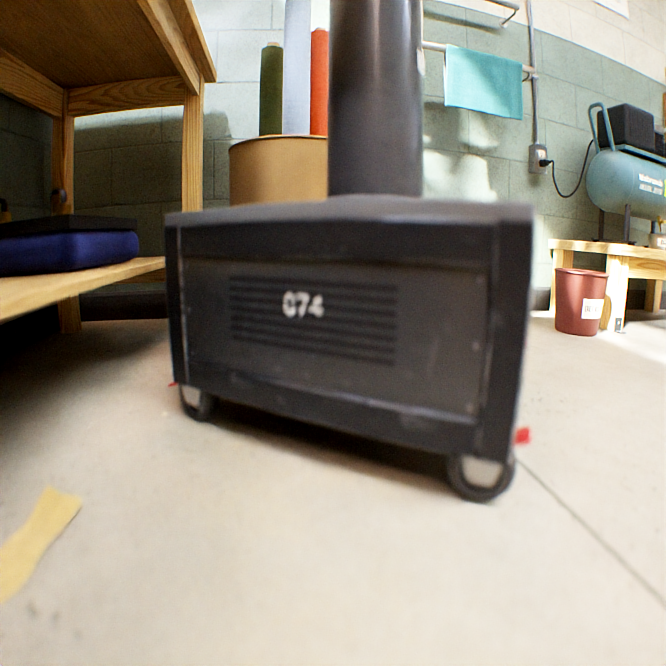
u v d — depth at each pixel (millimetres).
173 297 540
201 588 284
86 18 626
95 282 545
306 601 280
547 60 1398
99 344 1005
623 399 649
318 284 427
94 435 517
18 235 602
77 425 541
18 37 607
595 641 212
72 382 715
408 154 533
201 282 512
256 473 462
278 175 889
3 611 210
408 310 385
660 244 1203
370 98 505
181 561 311
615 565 281
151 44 812
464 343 364
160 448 503
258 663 222
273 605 274
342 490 433
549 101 1439
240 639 240
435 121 1386
